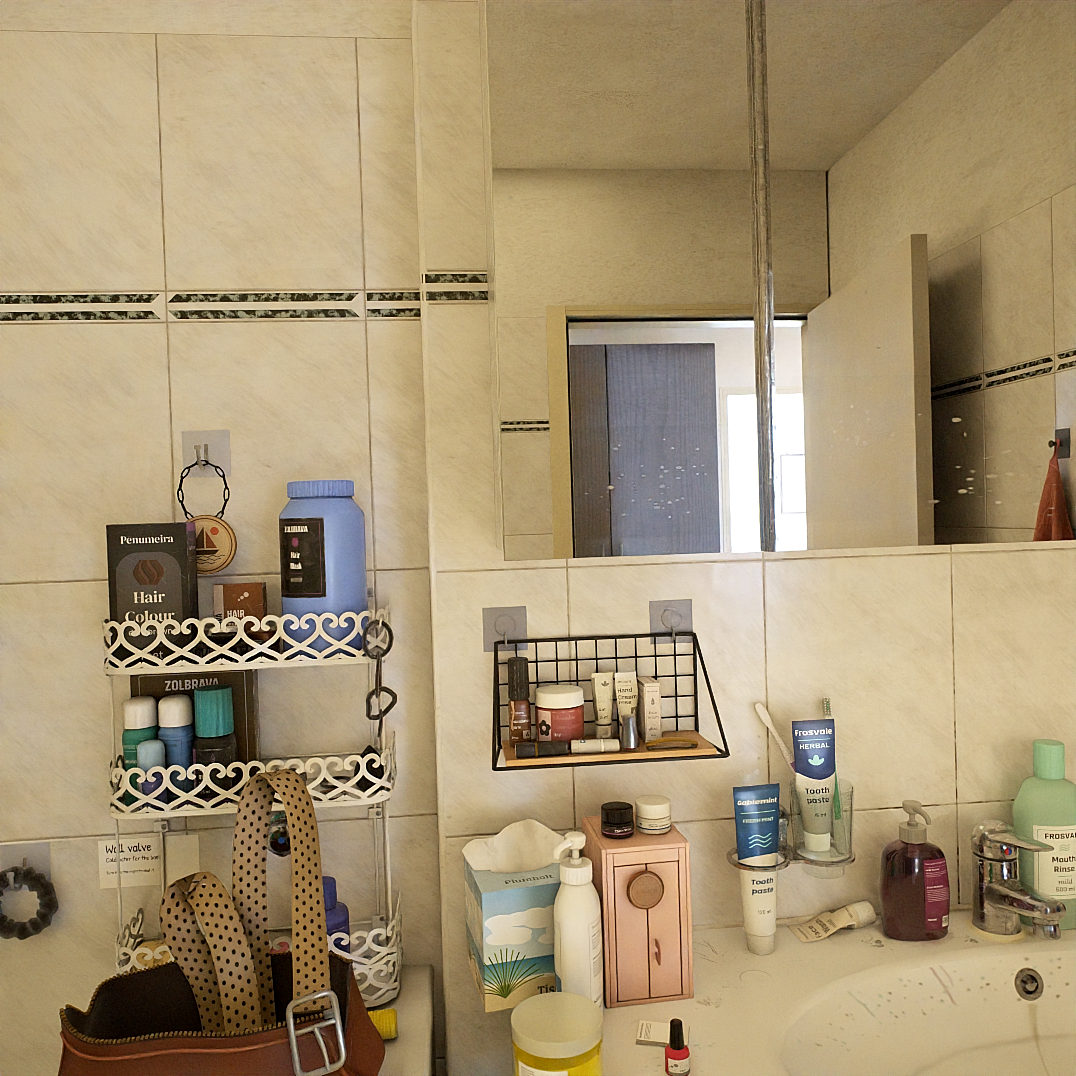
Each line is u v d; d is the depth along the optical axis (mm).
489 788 1110
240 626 1047
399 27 1180
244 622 1048
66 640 1143
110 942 1154
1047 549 1178
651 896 955
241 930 942
